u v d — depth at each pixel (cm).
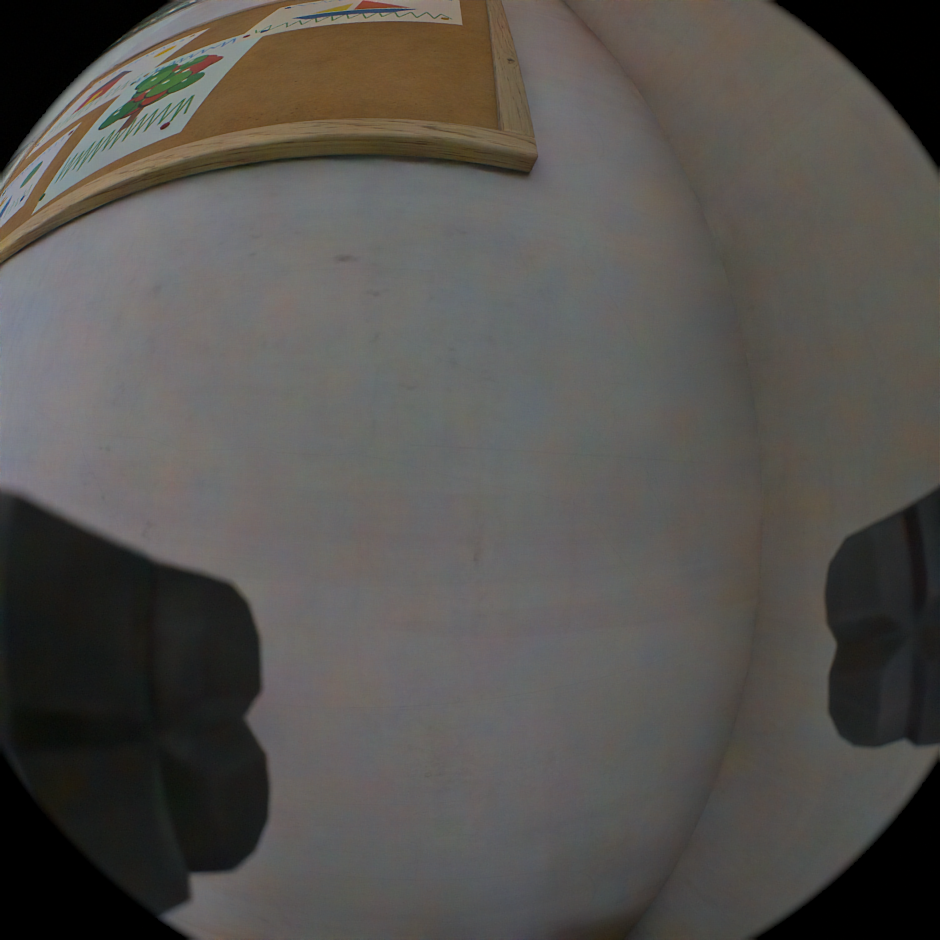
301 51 15.3
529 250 17.6
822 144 8.6
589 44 25.2
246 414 14.1
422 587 14.8
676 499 17.7
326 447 14.7
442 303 16.3
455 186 17.3
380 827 12.7
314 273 15.3
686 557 17.5
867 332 10.7
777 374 17.8
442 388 15.9
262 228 15.0
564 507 16.4
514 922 12.4
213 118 13.3
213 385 13.9
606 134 20.9
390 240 16.2
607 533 16.7
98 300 12.5
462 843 13.3
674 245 20.1
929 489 7.4
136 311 13.1
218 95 13.5
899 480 9.4
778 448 18.0
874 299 9.7
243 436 14.0
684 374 18.7
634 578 16.7
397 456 15.2
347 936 9.7
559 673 15.5
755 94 11.3
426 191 16.9
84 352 12.2
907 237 6.0
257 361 14.4
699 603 17.4
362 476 14.8
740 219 18.2
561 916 13.0
